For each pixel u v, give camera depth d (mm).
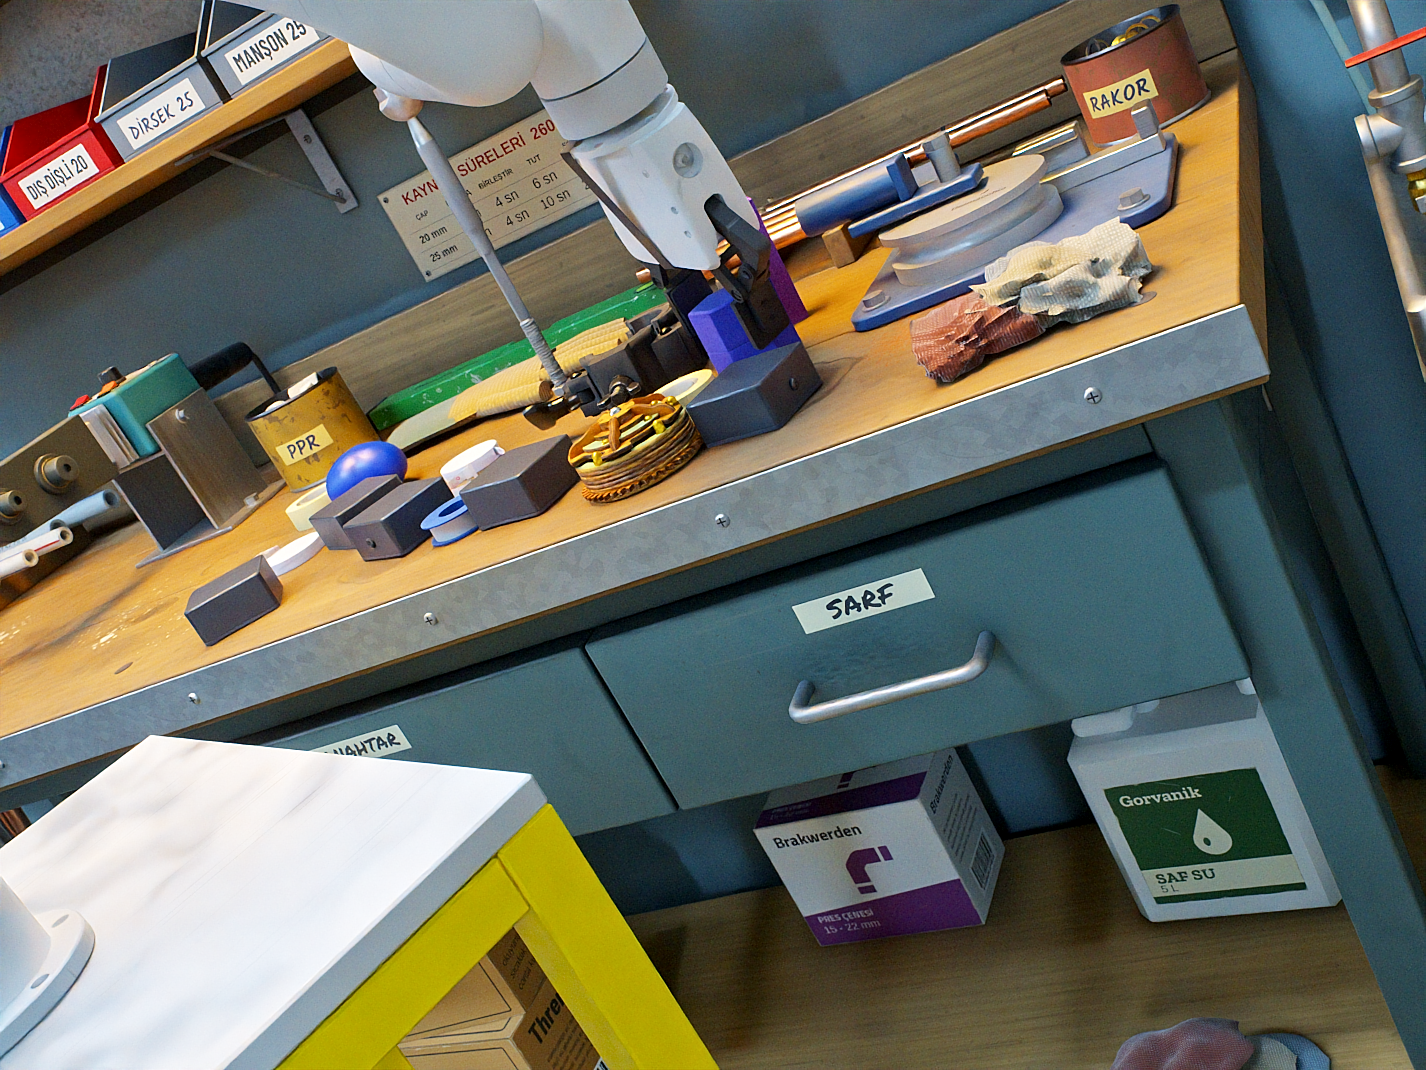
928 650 861
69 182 1356
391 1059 982
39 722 1096
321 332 1611
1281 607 797
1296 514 1394
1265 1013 1254
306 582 1083
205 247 1600
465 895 581
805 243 1325
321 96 1472
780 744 927
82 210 1357
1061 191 997
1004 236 924
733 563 890
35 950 643
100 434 1385
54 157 1347
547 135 1419
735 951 1693
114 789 856
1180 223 844
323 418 1398
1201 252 781
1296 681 816
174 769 835
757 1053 1518
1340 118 1216
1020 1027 1375
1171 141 980
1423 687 1366
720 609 890
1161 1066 1185
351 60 1253
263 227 1566
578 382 1062
